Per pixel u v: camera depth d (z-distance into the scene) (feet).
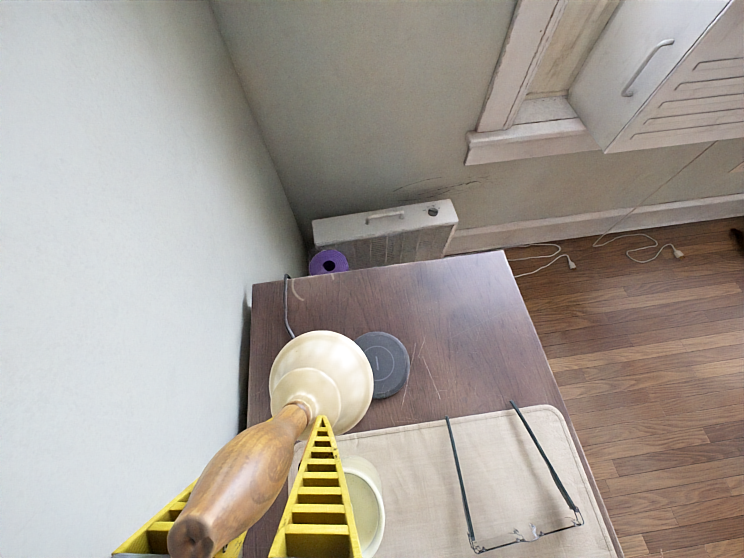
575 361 4.141
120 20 0.965
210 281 1.338
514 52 2.201
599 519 1.153
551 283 4.675
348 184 3.284
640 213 4.630
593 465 3.596
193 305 1.175
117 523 0.713
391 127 2.710
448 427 1.288
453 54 2.218
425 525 1.164
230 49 1.999
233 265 1.617
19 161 0.604
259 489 0.283
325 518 0.336
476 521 1.164
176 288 1.079
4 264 0.554
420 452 1.275
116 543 0.703
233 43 1.971
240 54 2.034
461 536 1.145
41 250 0.624
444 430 1.309
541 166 3.435
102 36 0.877
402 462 1.261
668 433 3.716
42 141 0.657
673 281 4.621
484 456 1.260
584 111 2.786
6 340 0.541
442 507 1.188
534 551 1.118
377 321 1.555
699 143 3.434
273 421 0.403
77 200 0.725
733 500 3.394
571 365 4.119
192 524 0.231
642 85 2.230
